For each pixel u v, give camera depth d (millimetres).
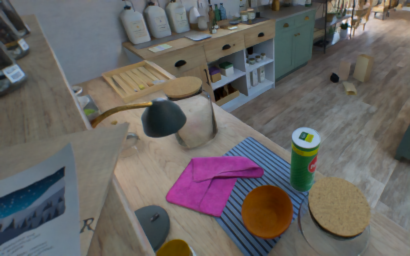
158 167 639
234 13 2463
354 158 1763
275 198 515
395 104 2375
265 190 518
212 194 551
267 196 520
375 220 489
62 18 1439
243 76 2318
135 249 143
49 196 173
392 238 457
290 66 2936
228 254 443
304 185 532
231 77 2176
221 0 2274
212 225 493
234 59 2294
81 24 1522
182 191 566
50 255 137
